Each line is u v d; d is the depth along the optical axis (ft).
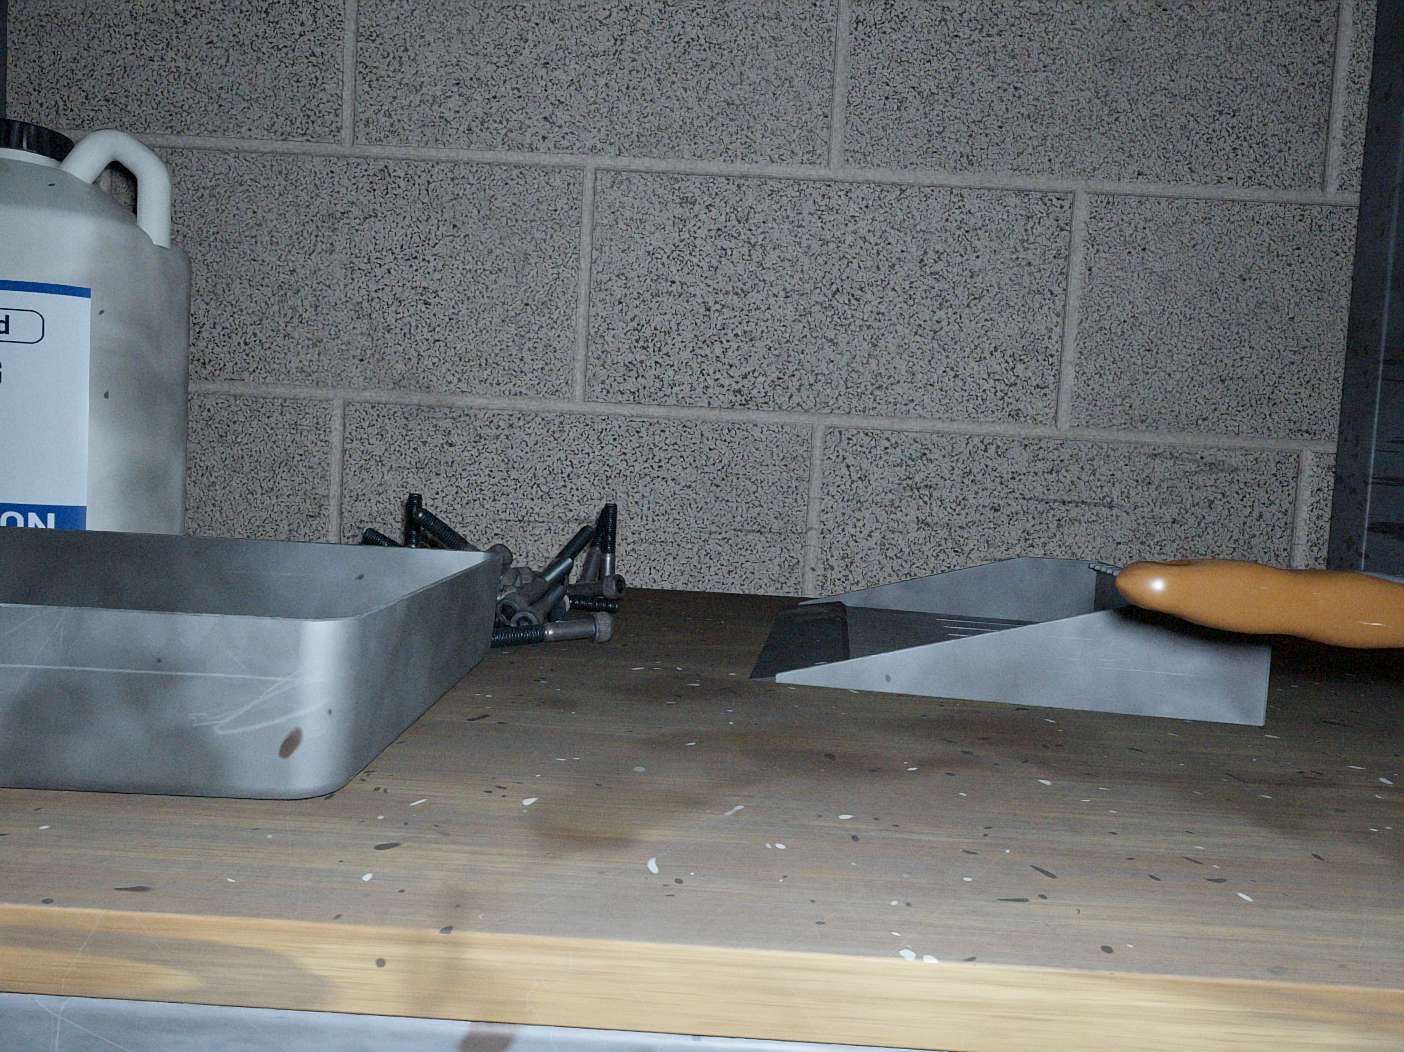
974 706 1.218
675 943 0.559
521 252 2.406
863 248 2.389
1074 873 0.695
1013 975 0.553
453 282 2.413
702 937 0.568
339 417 2.445
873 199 2.382
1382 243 2.128
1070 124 2.365
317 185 2.406
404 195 2.403
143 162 1.697
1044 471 2.412
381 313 2.420
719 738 1.003
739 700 1.181
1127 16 2.348
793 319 2.401
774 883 0.649
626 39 2.372
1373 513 2.132
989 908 0.629
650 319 2.407
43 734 0.725
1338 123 2.360
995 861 0.709
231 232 2.416
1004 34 2.356
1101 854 0.735
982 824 0.787
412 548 1.362
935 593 2.028
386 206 2.406
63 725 0.724
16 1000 0.566
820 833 0.747
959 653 1.252
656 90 2.378
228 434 2.441
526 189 2.397
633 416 2.425
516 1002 0.559
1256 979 0.554
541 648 1.451
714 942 0.562
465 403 2.437
